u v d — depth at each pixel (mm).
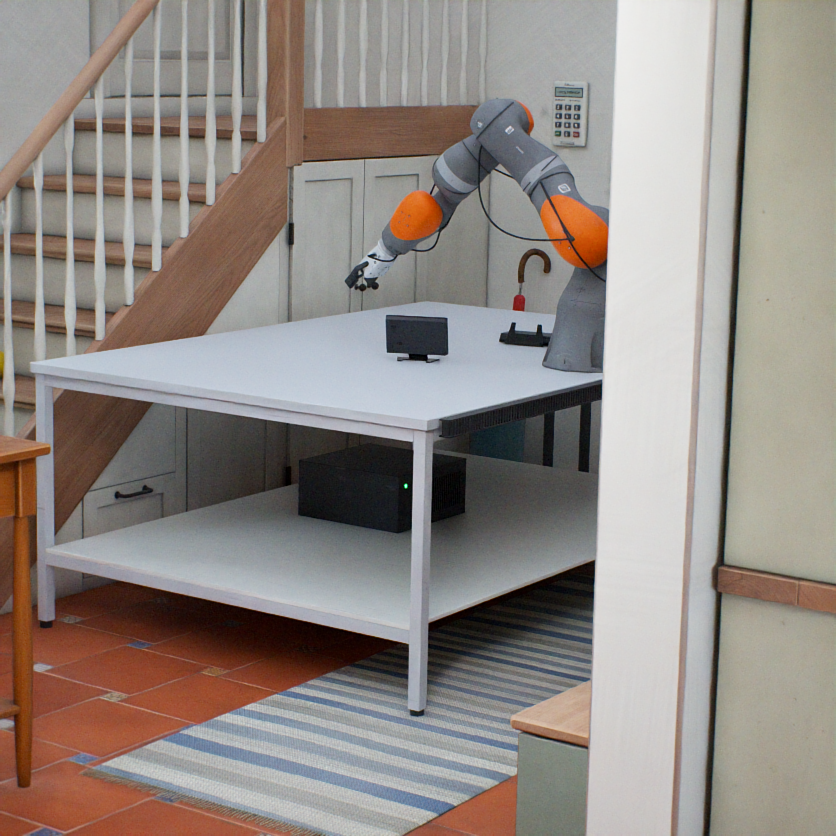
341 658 5480
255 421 6638
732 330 2857
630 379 2849
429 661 5454
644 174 2794
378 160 6979
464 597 5243
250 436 6627
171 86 7545
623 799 2948
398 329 5741
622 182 2816
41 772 4579
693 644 2878
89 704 5054
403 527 5932
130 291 6084
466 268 7515
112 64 7283
